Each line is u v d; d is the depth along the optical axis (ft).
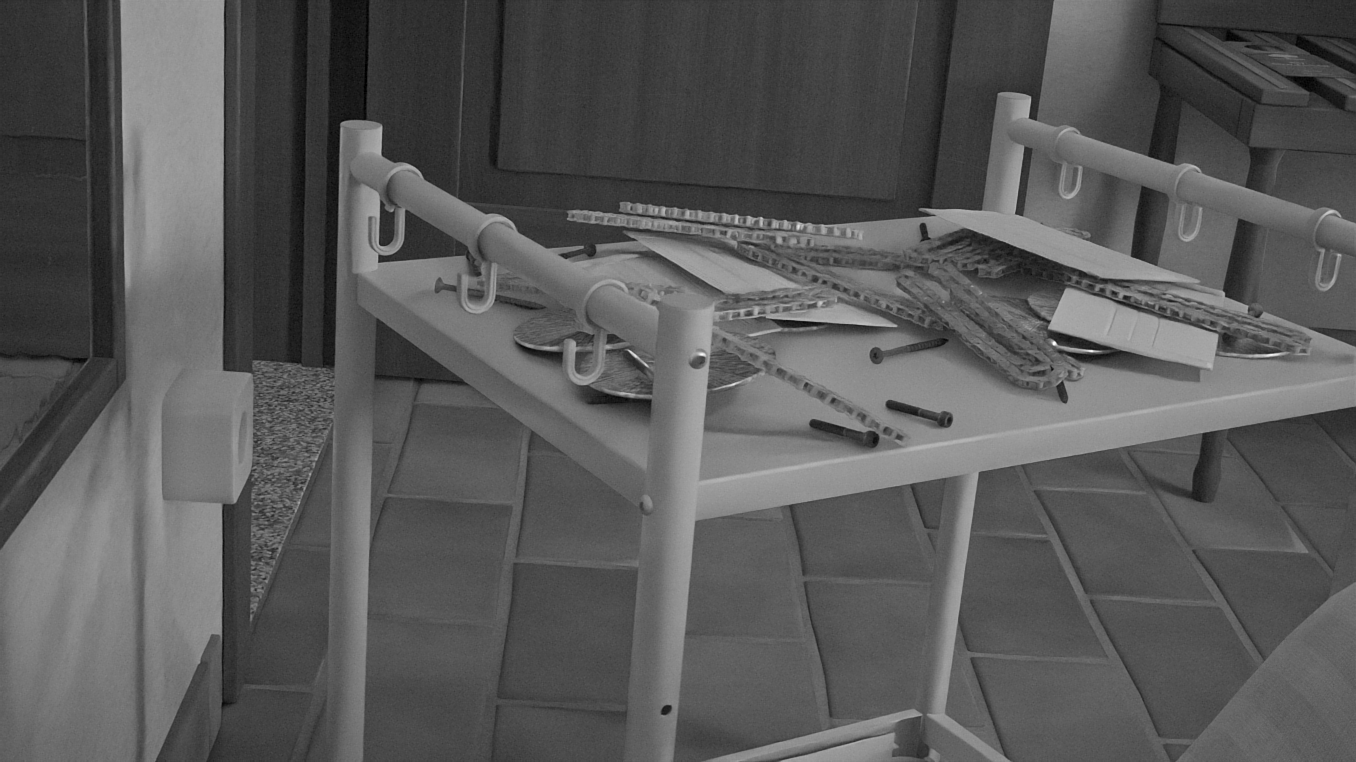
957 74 7.761
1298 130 7.137
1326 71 7.483
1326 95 7.269
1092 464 7.954
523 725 5.592
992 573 6.855
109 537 4.084
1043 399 3.569
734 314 3.636
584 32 7.741
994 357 3.663
